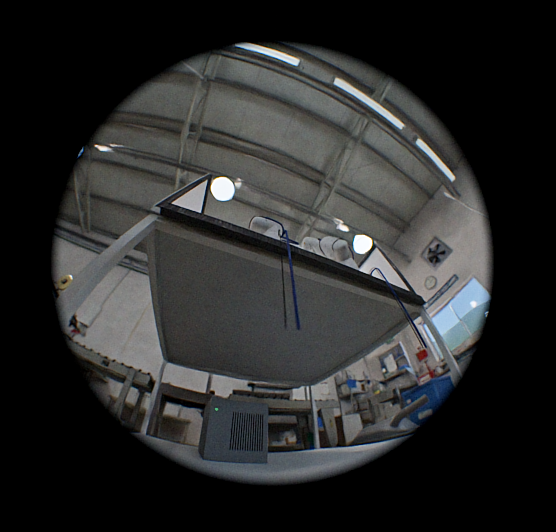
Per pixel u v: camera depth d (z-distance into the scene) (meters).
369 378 4.533
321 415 1.556
